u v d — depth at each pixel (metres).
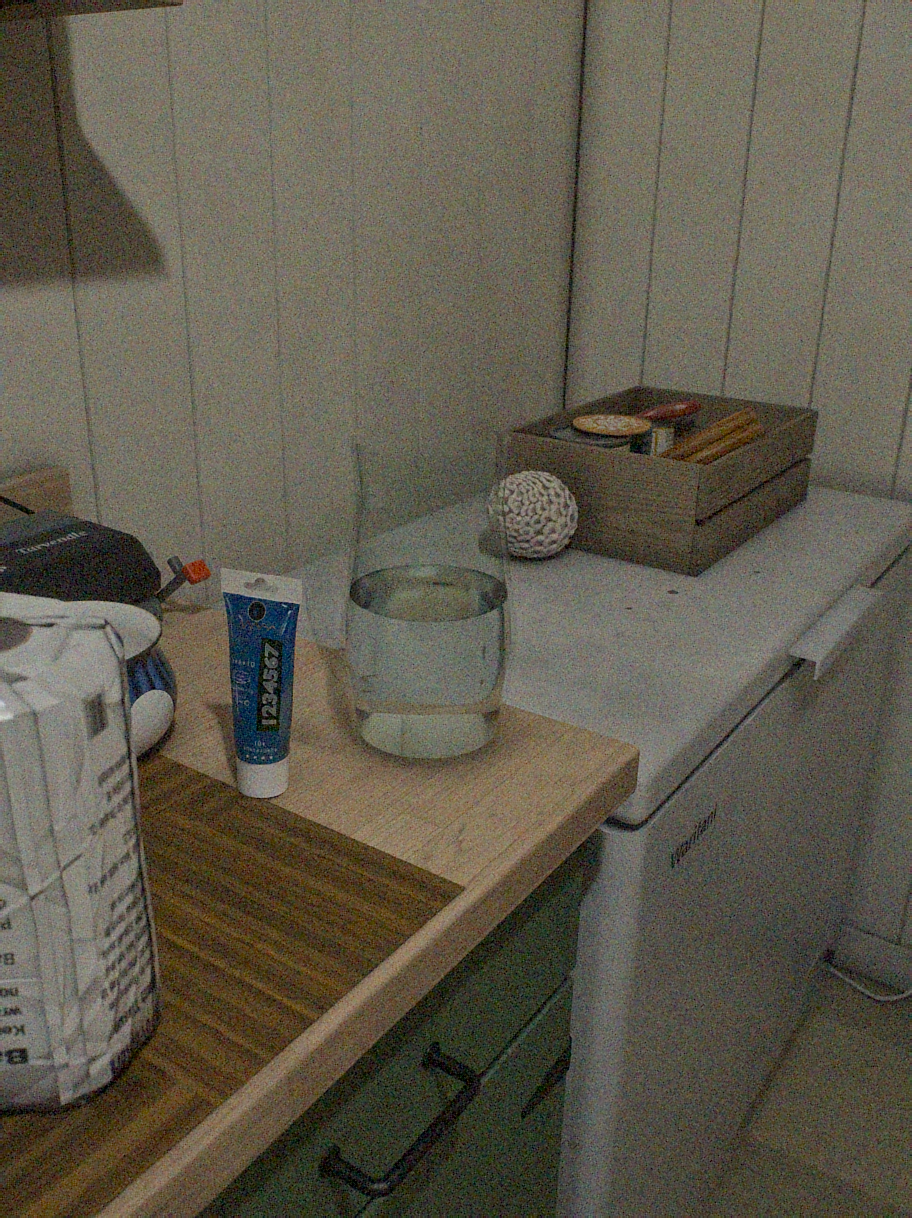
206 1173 0.469
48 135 0.988
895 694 1.726
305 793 0.718
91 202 1.042
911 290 1.532
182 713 0.817
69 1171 0.446
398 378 1.501
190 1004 0.536
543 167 1.675
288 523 1.385
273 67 1.187
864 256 1.553
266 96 1.189
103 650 0.437
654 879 0.966
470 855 0.658
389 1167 0.667
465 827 0.686
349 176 1.326
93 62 1.008
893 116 1.477
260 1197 0.555
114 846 0.455
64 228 1.025
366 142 1.337
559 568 1.303
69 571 0.889
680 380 1.768
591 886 0.940
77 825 0.430
